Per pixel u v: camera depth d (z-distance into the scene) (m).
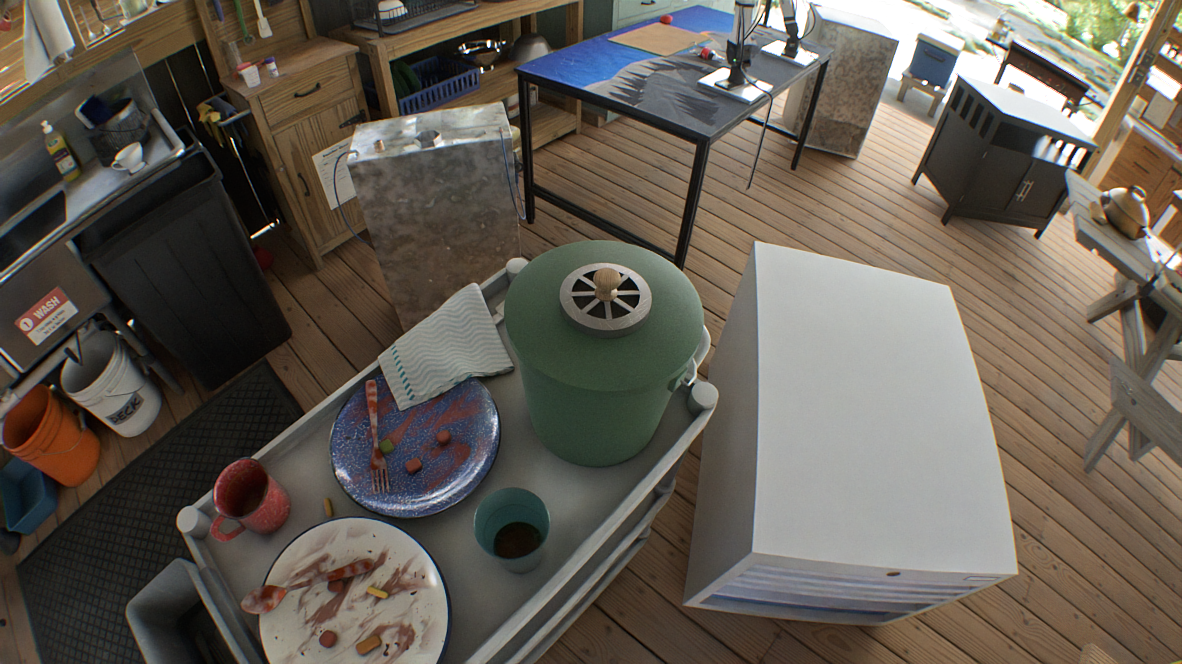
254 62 1.683
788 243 2.274
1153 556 1.124
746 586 1.024
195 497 1.458
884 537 0.822
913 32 5.499
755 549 0.829
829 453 0.944
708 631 1.252
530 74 1.713
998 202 2.260
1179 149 1.901
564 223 2.345
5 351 1.005
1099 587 1.118
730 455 1.185
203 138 1.839
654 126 1.529
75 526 1.324
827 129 2.760
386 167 1.261
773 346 1.119
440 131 1.306
